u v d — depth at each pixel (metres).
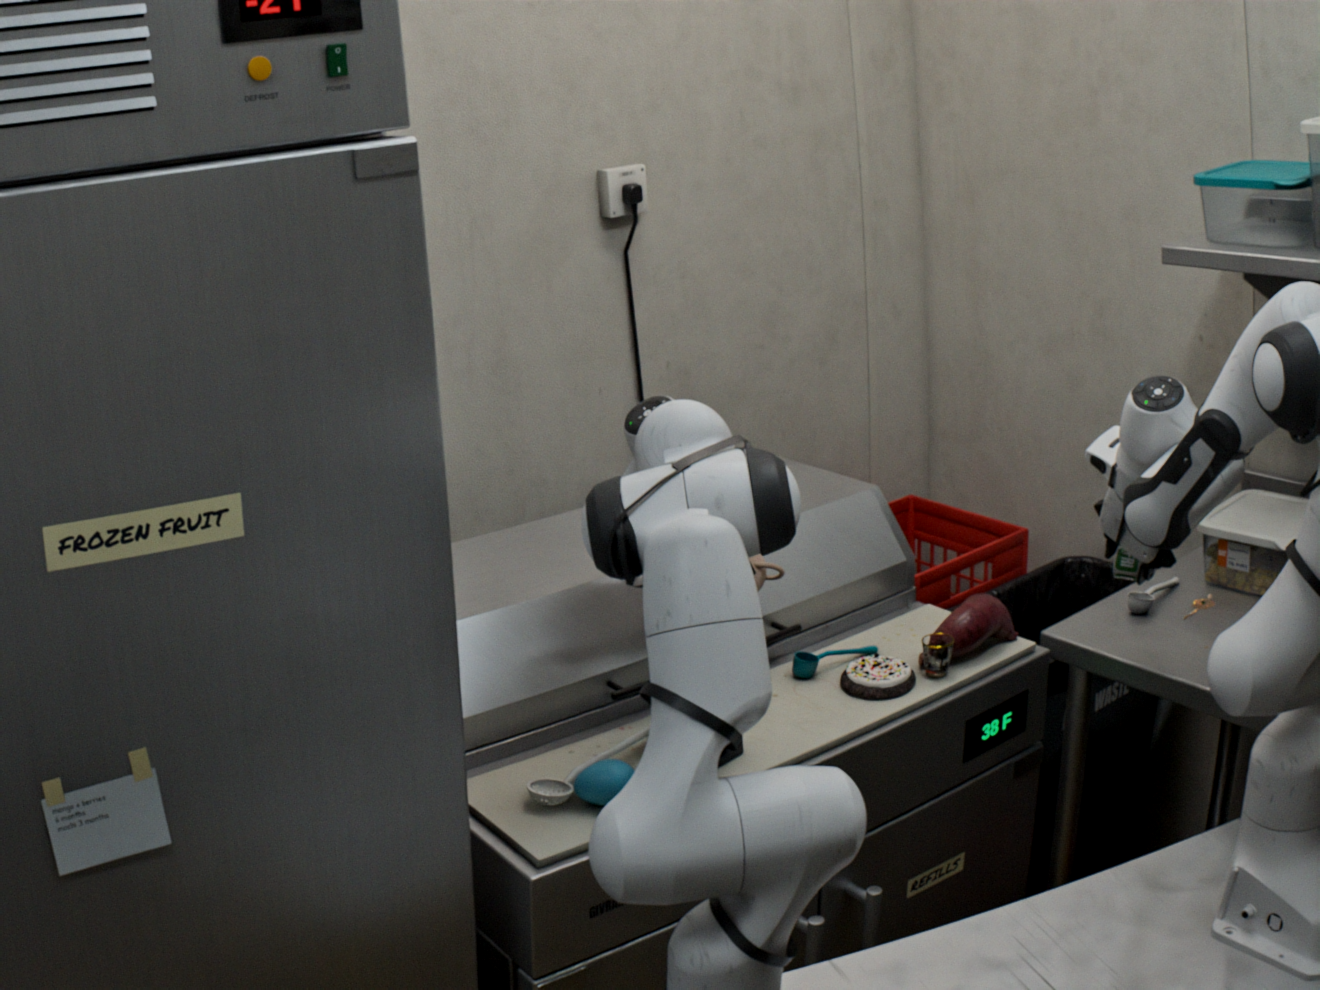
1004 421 2.694
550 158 2.527
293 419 1.454
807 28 2.731
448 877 1.544
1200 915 1.312
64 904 1.385
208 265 1.416
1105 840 2.247
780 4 2.705
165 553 1.411
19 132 1.359
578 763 1.807
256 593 1.447
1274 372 1.206
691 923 1.217
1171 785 2.289
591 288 2.568
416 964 1.536
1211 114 2.169
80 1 1.375
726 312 2.681
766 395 2.727
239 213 1.426
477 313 2.486
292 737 1.467
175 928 1.429
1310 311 1.270
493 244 2.492
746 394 2.708
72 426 1.374
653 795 1.188
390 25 1.489
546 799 1.688
